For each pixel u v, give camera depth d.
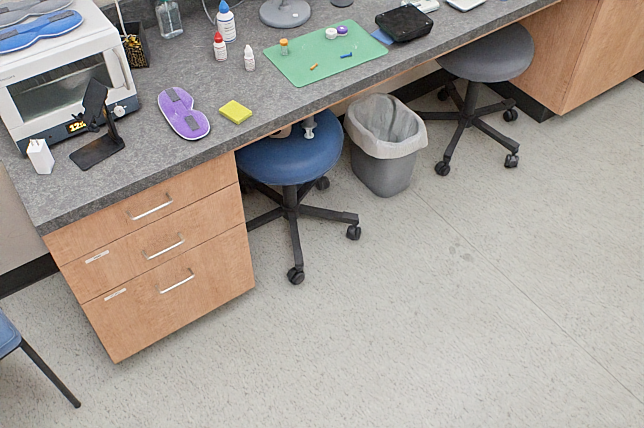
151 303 1.777
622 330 2.033
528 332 2.033
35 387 1.932
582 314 2.075
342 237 2.303
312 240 2.296
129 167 1.429
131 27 1.653
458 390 1.906
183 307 1.882
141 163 1.437
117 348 1.821
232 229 1.776
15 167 1.434
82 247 1.482
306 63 1.675
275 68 1.667
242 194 2.451
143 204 1.508
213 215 1.688
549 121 2.708
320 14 1.836
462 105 2.613
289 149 1.895
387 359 1.977
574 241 2.276
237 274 1.937
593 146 2.602
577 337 2.019
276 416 1.860
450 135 2.658
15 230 2.009
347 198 2.430
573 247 2.258
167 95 1.564
